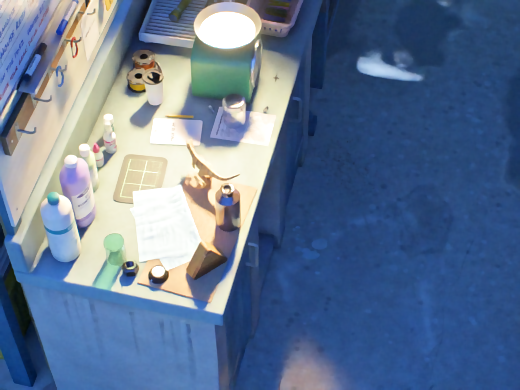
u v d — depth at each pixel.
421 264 3.983
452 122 4.415
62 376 3.463
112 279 2.949
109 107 3.344
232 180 3.160
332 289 3.919
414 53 4.664
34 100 2.739
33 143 2.844
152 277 2.933
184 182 3.152
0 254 3.478
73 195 2.932
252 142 3.249
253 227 3.325
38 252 3.006
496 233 4.066
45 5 2.709
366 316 3.847
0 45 2.483
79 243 2.974
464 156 4.302
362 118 4.432
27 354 3.570
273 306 3.877
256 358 3.745
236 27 3.258
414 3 4.863
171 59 3.471
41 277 2.959
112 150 3.214
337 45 4.697
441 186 4.209
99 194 3.132
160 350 3.157
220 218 3.004
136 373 3.312
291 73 3.427
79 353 3.303
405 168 4.266
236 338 3.426
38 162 2.907
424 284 3.928
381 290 3.914
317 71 4.456
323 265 3.985
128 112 3.330
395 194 4.186
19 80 2.623
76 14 2.784
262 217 3.903
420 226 4.090
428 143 4.346
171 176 3.171
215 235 3.033
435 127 4.399
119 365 3.298
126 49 3.468
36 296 3.090
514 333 3.795
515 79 4.565
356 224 4.099
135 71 3.386
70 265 2.979
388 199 4.172
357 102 4.487
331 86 4.545
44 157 2.945
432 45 4.694
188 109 3.335
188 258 2.984
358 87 4.540
